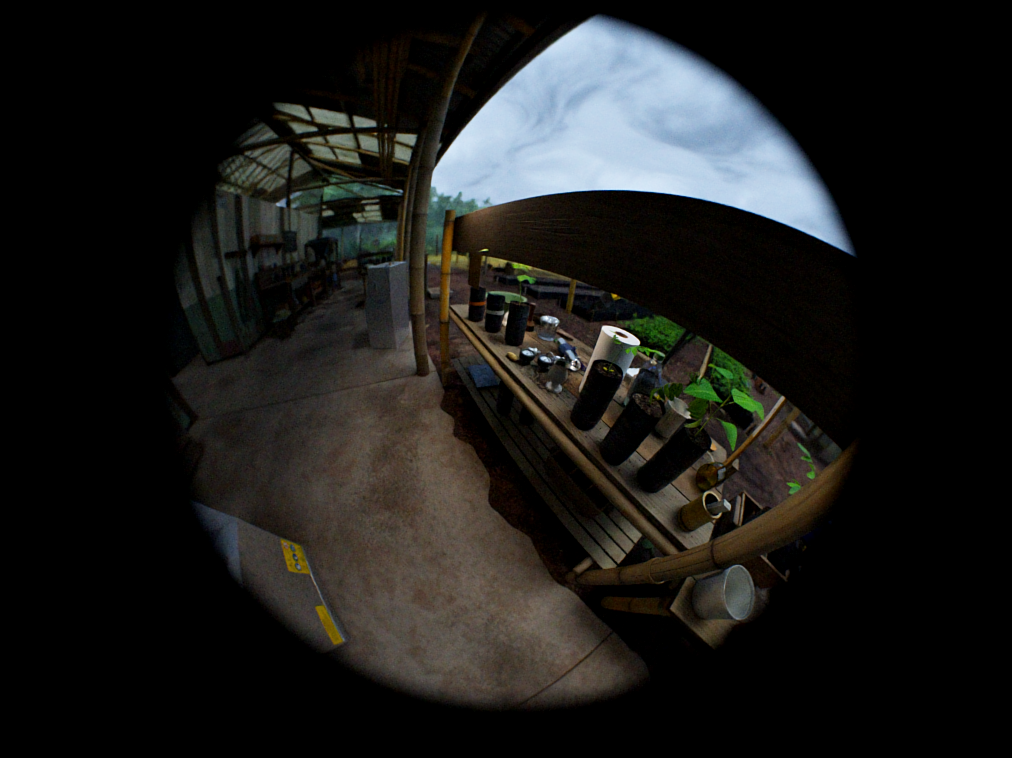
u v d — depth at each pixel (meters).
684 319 0.214
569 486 0.656
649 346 2.523
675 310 0.224
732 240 0.121
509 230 0.524
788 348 0.084
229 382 0.651
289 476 0.505
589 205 0.293
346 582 0.262
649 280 0.248
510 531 0.676
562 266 0.395
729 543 0.094
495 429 0.968
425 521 0.642
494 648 0.193
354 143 1.400
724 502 0.167
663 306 0.239
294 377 1.100
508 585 0.449
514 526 0.703
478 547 0.589
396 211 6.278
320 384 1.149
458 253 8.085
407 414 1.164
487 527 0.680
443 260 0.988
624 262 0.276
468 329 1.004
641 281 0.260
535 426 1.022
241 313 0.908
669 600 0.160
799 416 1.393
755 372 0.129
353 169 2.467
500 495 0.838
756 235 0.089
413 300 1.190
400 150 1.892
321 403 1.007
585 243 0.330
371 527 0.526
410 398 1.291
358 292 3.477
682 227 0.175
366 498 0.636
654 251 0.226
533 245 0.455
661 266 0.225
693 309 0.199
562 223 0.361
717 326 0.172
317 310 2.430
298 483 0.509
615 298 0.822
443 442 1.050
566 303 3.892
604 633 0.220
